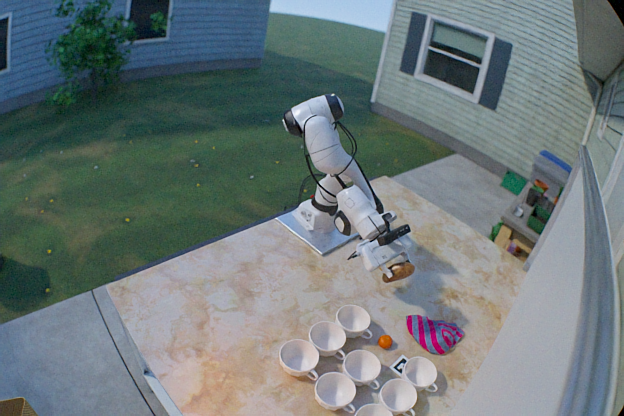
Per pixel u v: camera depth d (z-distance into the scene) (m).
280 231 1.588
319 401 0.859
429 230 1.798
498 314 1.310
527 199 2.376
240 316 1.149
